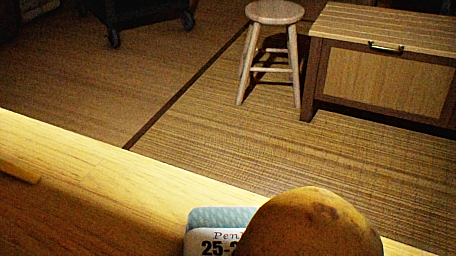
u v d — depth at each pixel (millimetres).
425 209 1467
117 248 337
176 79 2314
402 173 1621
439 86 1590
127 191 391
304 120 1926
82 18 3157
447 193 1526
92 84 2304
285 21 1855
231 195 381
